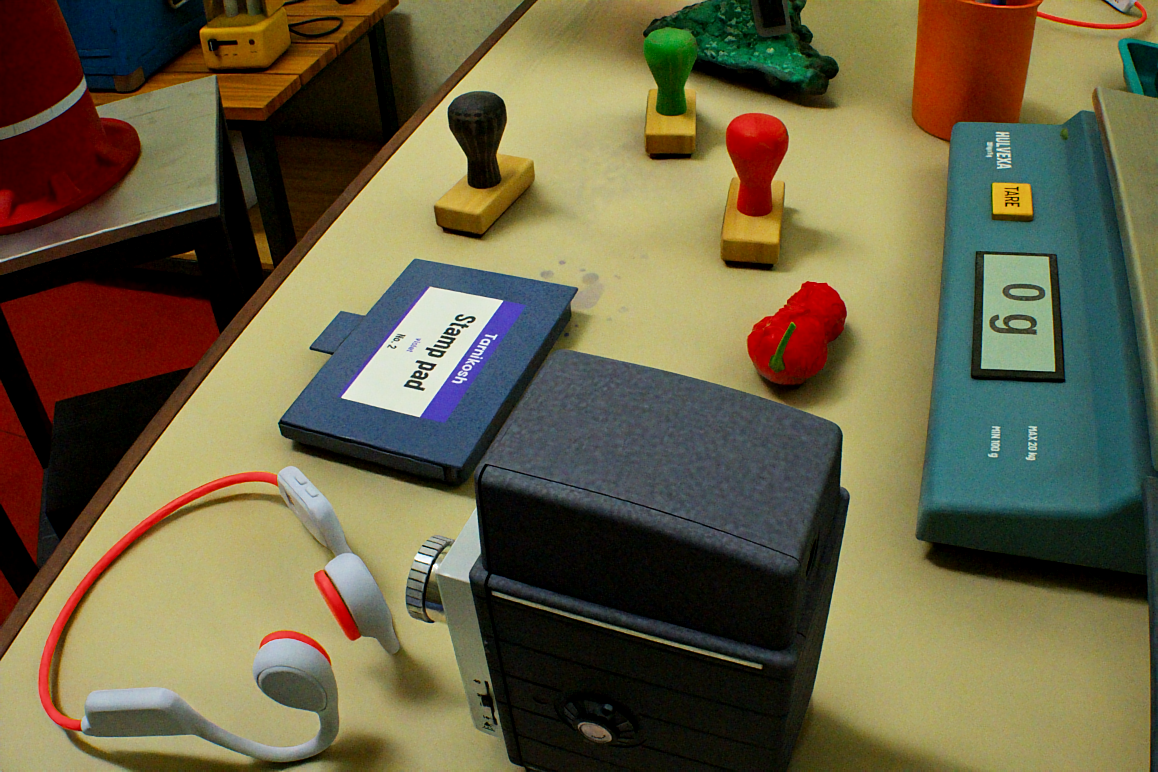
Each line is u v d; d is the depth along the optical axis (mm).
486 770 332
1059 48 734
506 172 573
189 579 394
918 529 380
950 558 388
